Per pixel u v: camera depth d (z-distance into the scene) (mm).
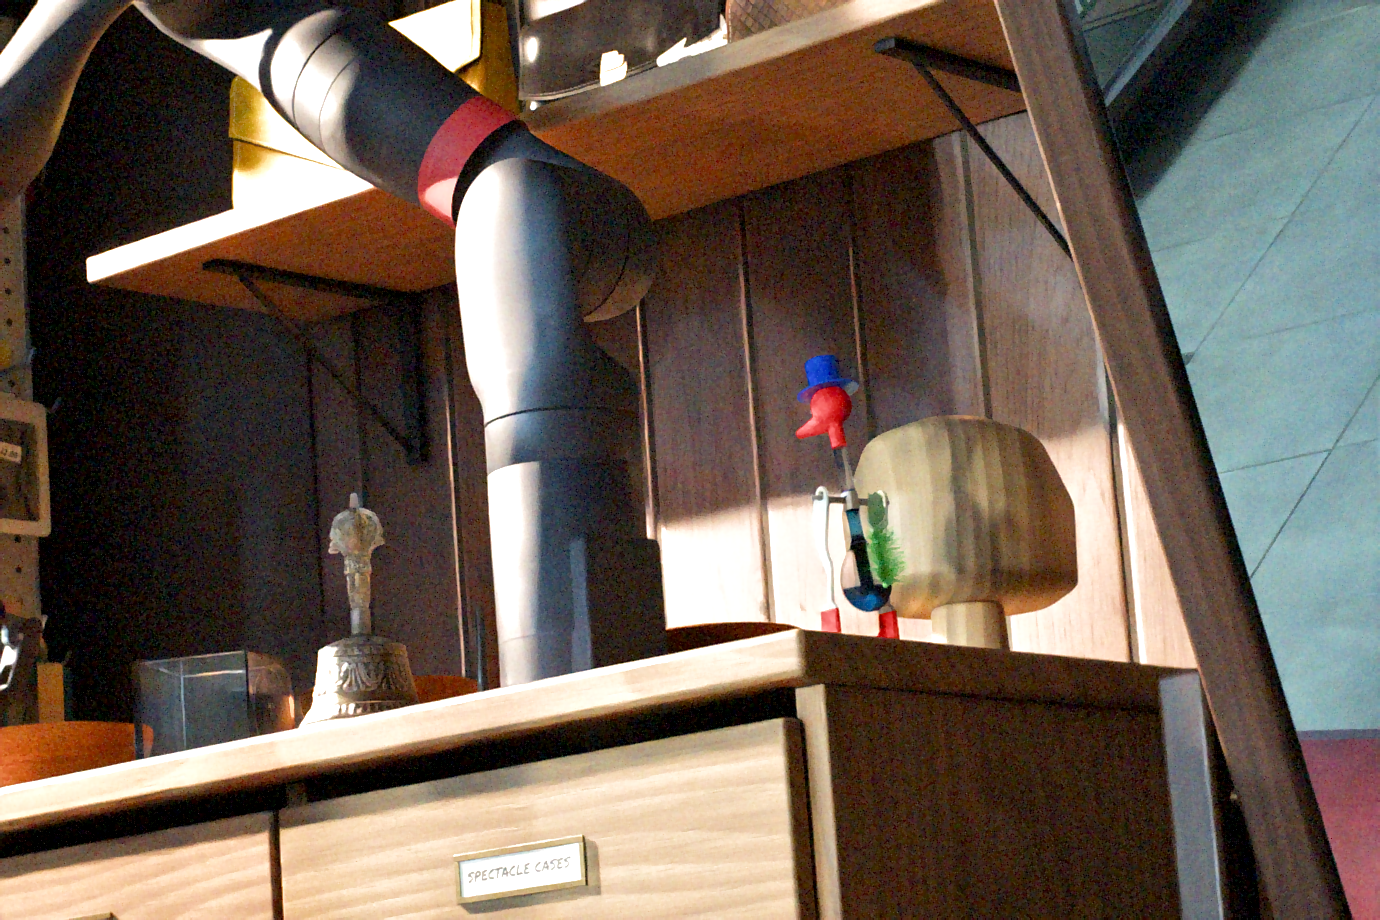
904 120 2486
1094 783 2157
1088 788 2152
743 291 2637
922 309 2527
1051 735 2135
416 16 2719
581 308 2266
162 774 2293
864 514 2258
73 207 3137
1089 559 2415
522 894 2095
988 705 2096
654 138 2486
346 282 2800
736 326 2637
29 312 3162
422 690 2418
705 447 2645
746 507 2614
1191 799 2000
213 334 3002
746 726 2002
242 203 2806
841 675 1988
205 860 2277
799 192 2610
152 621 3016
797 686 2002
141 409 3052
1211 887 1986
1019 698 2116
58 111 2509
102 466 3078
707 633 2287
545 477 2202
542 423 2209
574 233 2225
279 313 2751
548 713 2082
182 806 2346
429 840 2151
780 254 2616
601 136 2473
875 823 2003
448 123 2350
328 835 2208
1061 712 2146
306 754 2210
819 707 1992
